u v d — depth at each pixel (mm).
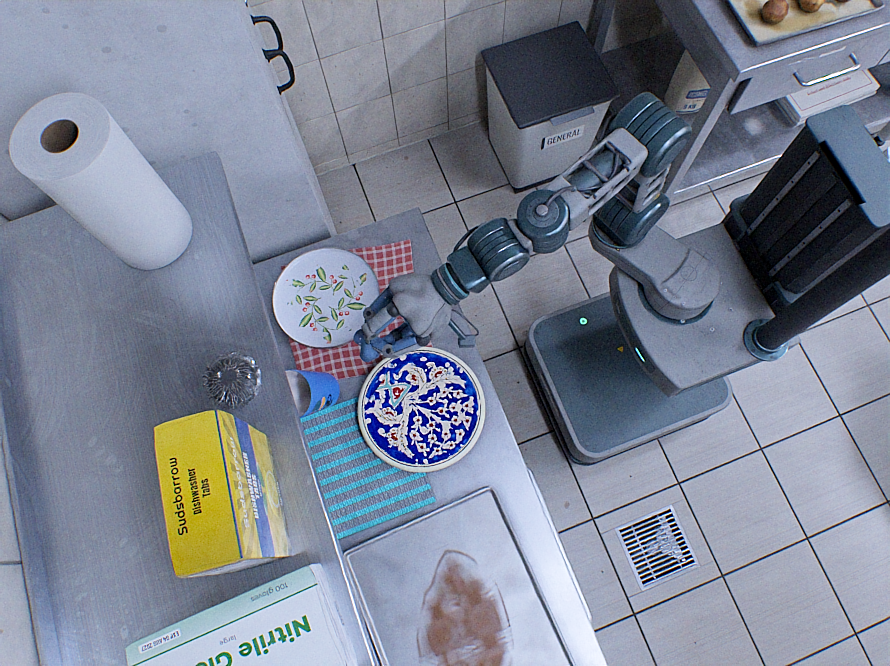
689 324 1322
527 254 918
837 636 1919
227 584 755
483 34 2097
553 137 2124
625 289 1350
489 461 1219
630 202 1140
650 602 1962
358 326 1304
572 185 909
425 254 1357
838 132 1056
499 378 2195
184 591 753
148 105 894
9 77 772
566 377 1932
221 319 860
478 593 1143
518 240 918
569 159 2324
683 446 2110
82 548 770
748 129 2210
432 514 1173
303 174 1170
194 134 978
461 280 931
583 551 2013
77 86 822
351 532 1179
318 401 1161
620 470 2090
